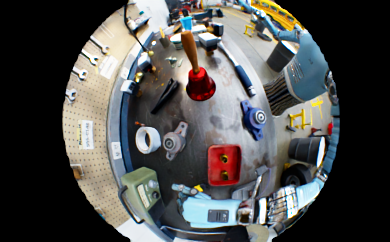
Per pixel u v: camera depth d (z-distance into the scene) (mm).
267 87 473
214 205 96
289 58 611
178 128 283
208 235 164
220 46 320
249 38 1387
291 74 212
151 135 263
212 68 321
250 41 1360
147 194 177
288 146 915
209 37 227
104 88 189
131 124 340
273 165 224
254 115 215
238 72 284
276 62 937
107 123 226
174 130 301
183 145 255
